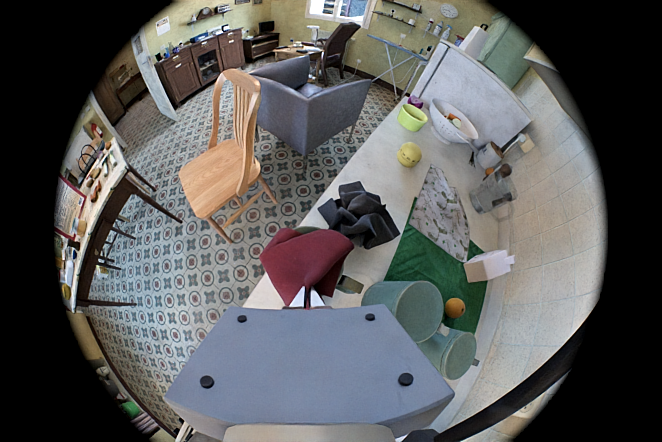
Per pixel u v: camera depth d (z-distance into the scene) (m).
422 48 1.247
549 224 0.227
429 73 0.486
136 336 0.663
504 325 0.261
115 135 0.849
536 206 0.296
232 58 1.600
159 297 0.864
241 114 0.663
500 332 0.261
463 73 0.388
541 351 0.107
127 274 0.816
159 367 0.643
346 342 0.073
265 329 0.079
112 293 0.687
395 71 1.920
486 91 0.380
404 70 1.827
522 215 0.356
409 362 0.055
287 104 0.781
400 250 0.353
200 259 1.042
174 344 0.776
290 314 0.096
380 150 0.443
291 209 1.283
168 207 1.100
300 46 1.307
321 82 2.015
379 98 2.086
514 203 0.411
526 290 0.245
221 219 1.165
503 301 0.306
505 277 0.333
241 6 0.900
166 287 0.907
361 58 1.967
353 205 0.328
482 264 0.309
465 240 0.396
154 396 0.472
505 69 0.385
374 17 1.184
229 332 0.071
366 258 0.336
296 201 1.310
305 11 1.331
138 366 0.545
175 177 1.195
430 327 0.190
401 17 1.021
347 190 0.377
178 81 1.161
